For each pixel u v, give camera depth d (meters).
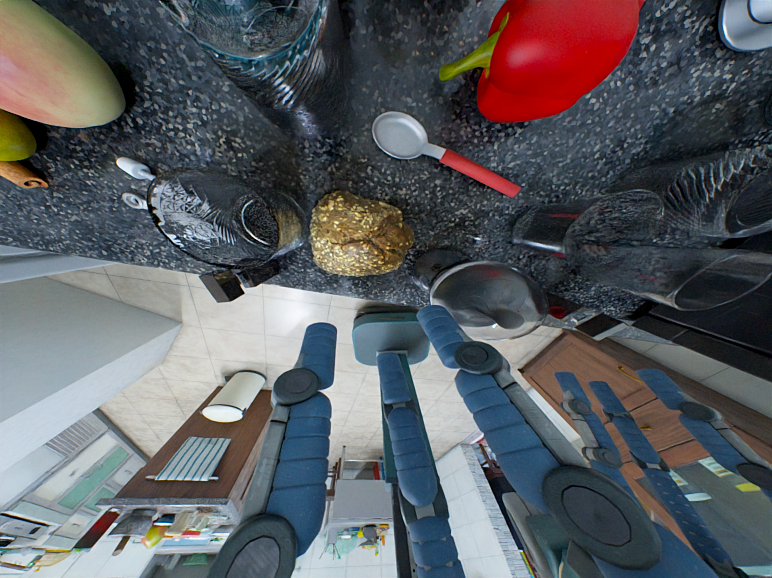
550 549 0.226
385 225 0.201
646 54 0.155
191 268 0.247
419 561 0.068
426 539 0.071
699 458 0.801
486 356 0.065
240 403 1.355
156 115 0.166
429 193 0.207
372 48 0.149
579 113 0.174
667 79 0.164
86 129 0.170
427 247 0.241
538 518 0.276
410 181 0.200
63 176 0.188
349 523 1.911
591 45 0.109
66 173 0.187
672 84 0.166
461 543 2.213
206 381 1.662
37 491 1.545
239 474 1.197
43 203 0.201
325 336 0.092
